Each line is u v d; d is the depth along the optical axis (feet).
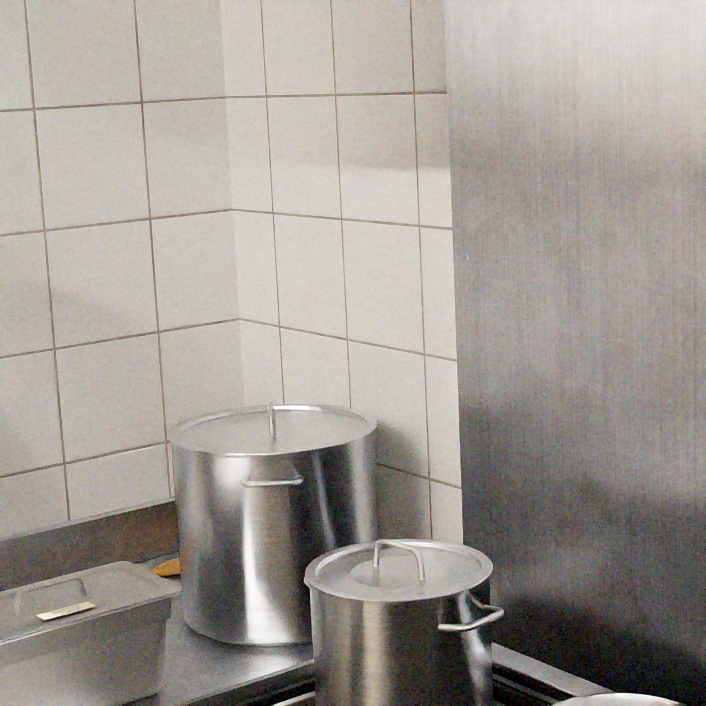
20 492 8.381
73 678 6.611
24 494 8.397
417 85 7.458
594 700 5.829
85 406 8.558
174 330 8.846
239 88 8.735
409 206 7.649
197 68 8.728
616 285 6.572
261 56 8.507
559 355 6.922
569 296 6.813
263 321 8.899
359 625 6.164
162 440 8.887
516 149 6.947
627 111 6.372
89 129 8.367
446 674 6.201
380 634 6.139
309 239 8.397
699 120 6.073
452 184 7.342
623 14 6.310
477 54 7.062
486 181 7.143
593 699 5.830
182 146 8.731
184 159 8.749
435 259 7.547
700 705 6.543
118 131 8.475
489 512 7.487
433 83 7.360
